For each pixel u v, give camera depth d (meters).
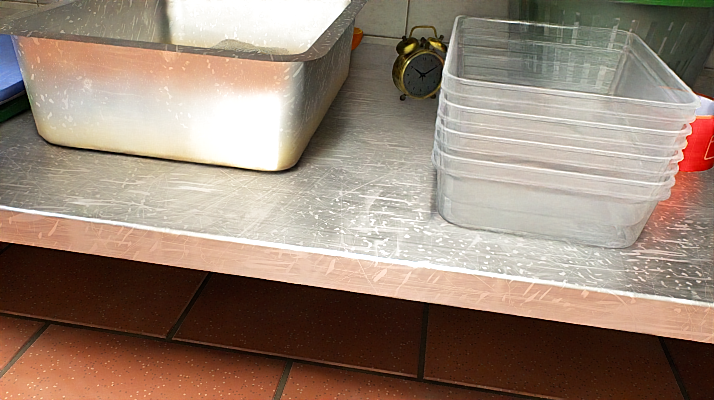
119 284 0.691
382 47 0.893
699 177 0.548
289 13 0.727
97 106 0.491
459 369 0.603
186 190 0.469
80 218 0.425
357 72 0.773
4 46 0.664
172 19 0.747
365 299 0.693
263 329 0.639
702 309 0.381
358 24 0.947
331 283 0.416
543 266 0.405
